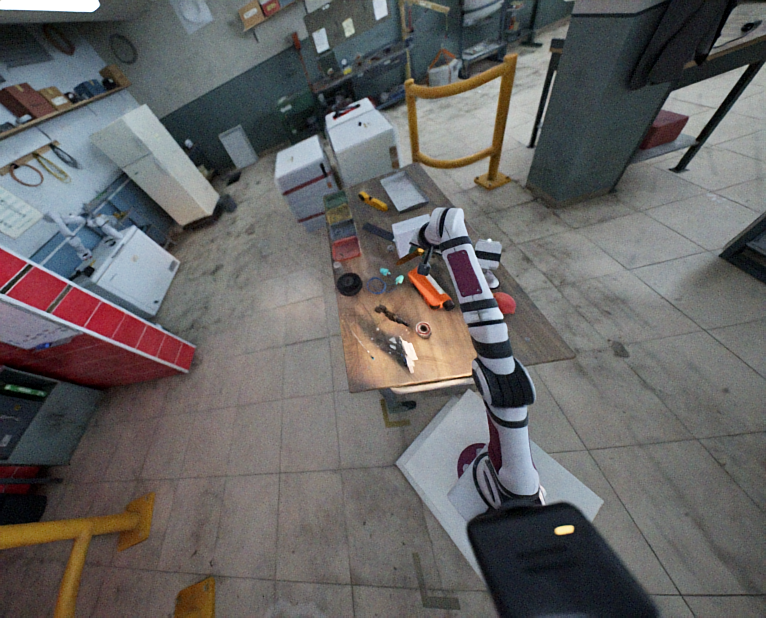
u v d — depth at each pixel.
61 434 2.049
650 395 1.083
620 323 1.289
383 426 1.402
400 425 1.373
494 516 0.207
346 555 1.124
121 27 3.874
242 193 4.509
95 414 2.312
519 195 2.097
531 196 2.042
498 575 0.176
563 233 1.731
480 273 0.395
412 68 3.865
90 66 3.900
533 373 1.297
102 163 3.601
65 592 1.128
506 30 3.630
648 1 1.034
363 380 0.844
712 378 1.041
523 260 1.717
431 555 1.031
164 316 2.927
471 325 0.383
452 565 0.992
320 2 3.762
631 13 1.074
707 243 1.360
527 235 1.828
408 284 1.023
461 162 2.118
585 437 1.079
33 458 1.860
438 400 1.382
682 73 1.252
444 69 3.868
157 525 1.501
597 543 0.170
